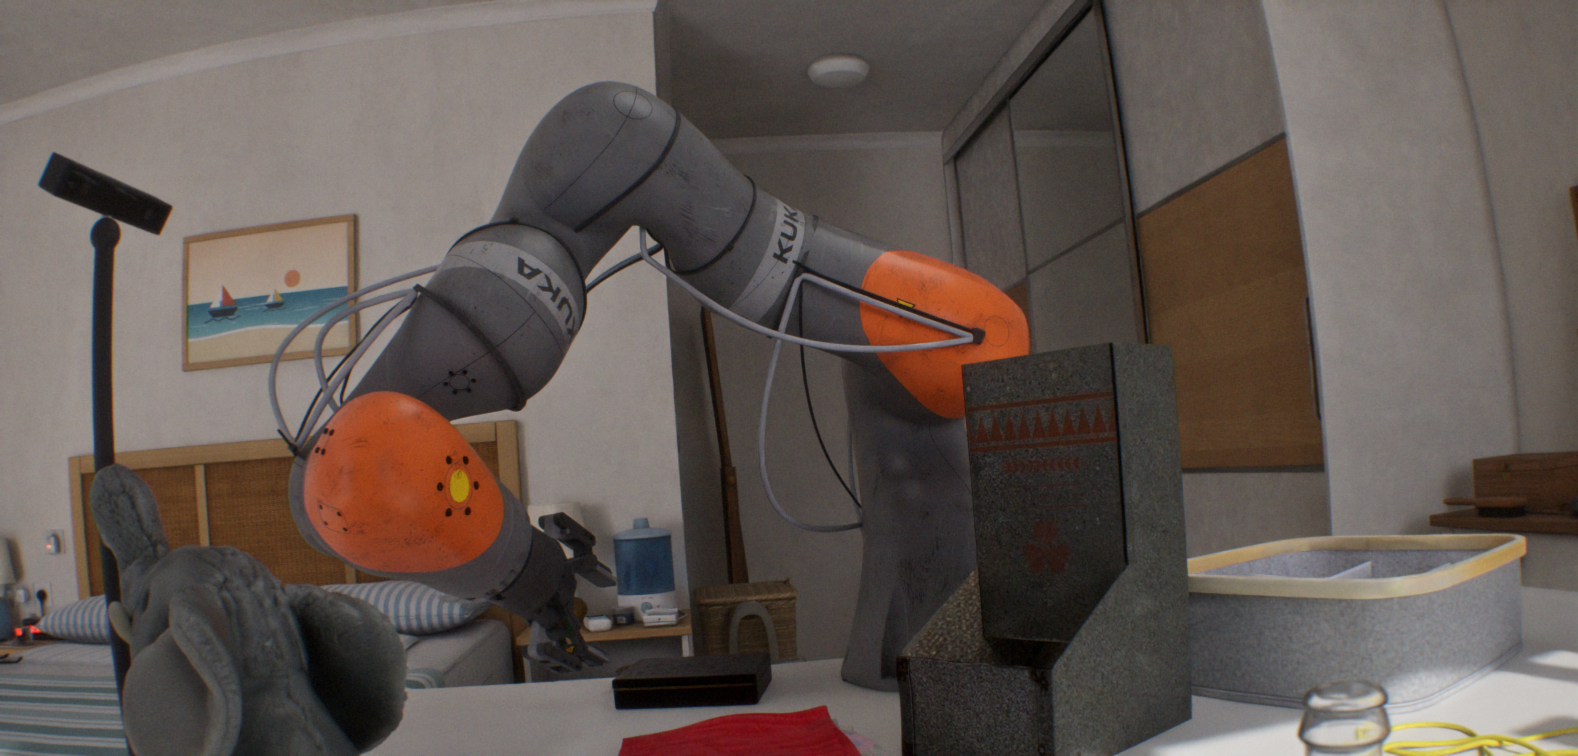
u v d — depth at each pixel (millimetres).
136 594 529
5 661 2130
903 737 863
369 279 3210
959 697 818
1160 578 849
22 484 3052
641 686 1114
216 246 3132
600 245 1048
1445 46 2216
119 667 700
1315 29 2171
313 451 773
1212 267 2707
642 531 3077
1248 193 2471
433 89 3245
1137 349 846
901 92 4497
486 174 3256
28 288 3070
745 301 1087
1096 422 834
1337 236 2155
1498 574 849
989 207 4654
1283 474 2430
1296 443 2361
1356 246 2160
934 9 3604
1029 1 3547
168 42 2982
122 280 3116
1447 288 2186
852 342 1107
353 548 750
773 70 4134
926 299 1092
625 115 965
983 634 932
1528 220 2076
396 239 3222
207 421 3141
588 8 3288
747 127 4851
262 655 502
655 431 3288
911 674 856
